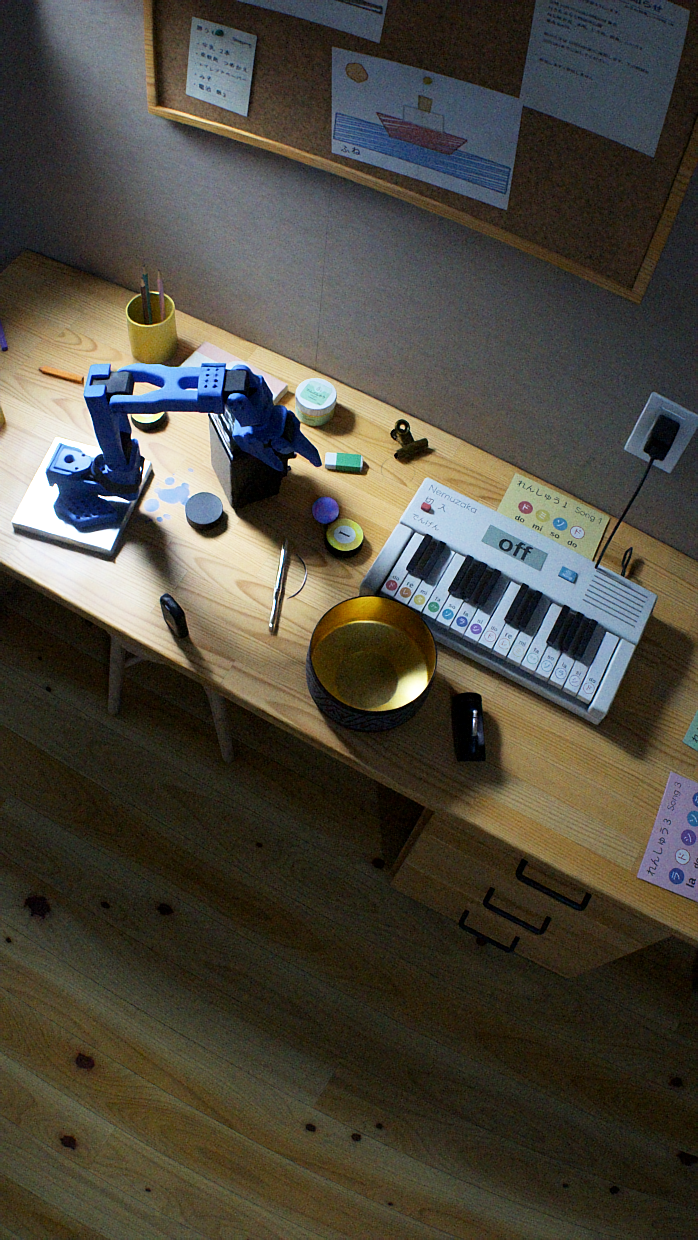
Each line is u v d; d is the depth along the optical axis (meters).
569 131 0.893
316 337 1.396
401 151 1.024
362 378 1.421
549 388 1.243
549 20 0.782
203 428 1.400
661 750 1.228
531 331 1.178
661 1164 1.624
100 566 1.295
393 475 1.382
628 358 1.129
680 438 1.181
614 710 1.248
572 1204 1.589
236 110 1.080
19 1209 1.526
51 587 1.278
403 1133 1.649
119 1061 1.677
